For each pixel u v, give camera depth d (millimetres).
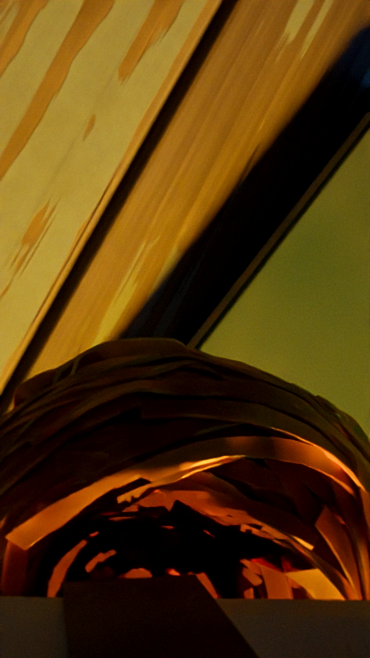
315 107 275
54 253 248
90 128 246
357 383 278
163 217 260
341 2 273
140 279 260
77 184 247
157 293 263
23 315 247
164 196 259
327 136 279
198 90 258
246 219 272
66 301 254
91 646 65
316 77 274
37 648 73
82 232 250
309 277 263
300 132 275
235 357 257
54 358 253
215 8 258
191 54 258
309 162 278
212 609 75
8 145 237
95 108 246
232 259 272
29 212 243
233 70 261
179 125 257
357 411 280
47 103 240
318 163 276
